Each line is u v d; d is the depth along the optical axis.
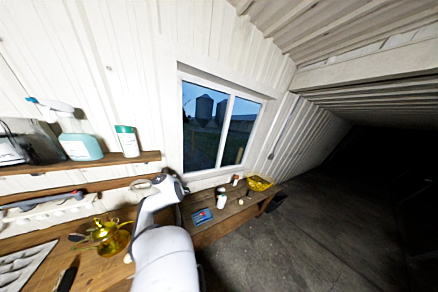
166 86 0.485
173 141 0.639
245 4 0.448
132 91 0.454
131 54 0.400
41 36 0.303
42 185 0.467
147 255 0.182
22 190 0.444
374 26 0.501
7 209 0.451
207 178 0.984
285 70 0.812
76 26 0.312
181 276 0.154
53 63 0.333
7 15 0.268
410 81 0.592
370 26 0.502
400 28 0.485
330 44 0.622
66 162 0.370
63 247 0.472
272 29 0.552
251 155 1.240
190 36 0.452
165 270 0.157
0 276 0.358
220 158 1.069
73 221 0.587
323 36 0.577
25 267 0.391
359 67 0.595
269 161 1.549
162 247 0.189
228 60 0.574
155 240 0.207
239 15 0.495
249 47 0.594
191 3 0.406
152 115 0.535
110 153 0.494
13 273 0.375
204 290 0.159
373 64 0.557
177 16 0.408
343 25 0.510
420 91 0.674
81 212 0.605
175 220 1.099
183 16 0.416
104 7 0.325
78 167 0.359
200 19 0.443
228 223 1.180
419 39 0.454
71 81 0.364
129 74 0.424
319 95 1.008
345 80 0.643
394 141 6.458
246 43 0.578
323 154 3.327
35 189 0.461
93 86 0.395
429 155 5.428
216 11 0.454
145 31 0.389
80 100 0.395
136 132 0.536
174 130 0.607
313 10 0.459
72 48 0.335
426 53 0.449
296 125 1.380
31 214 0.399
